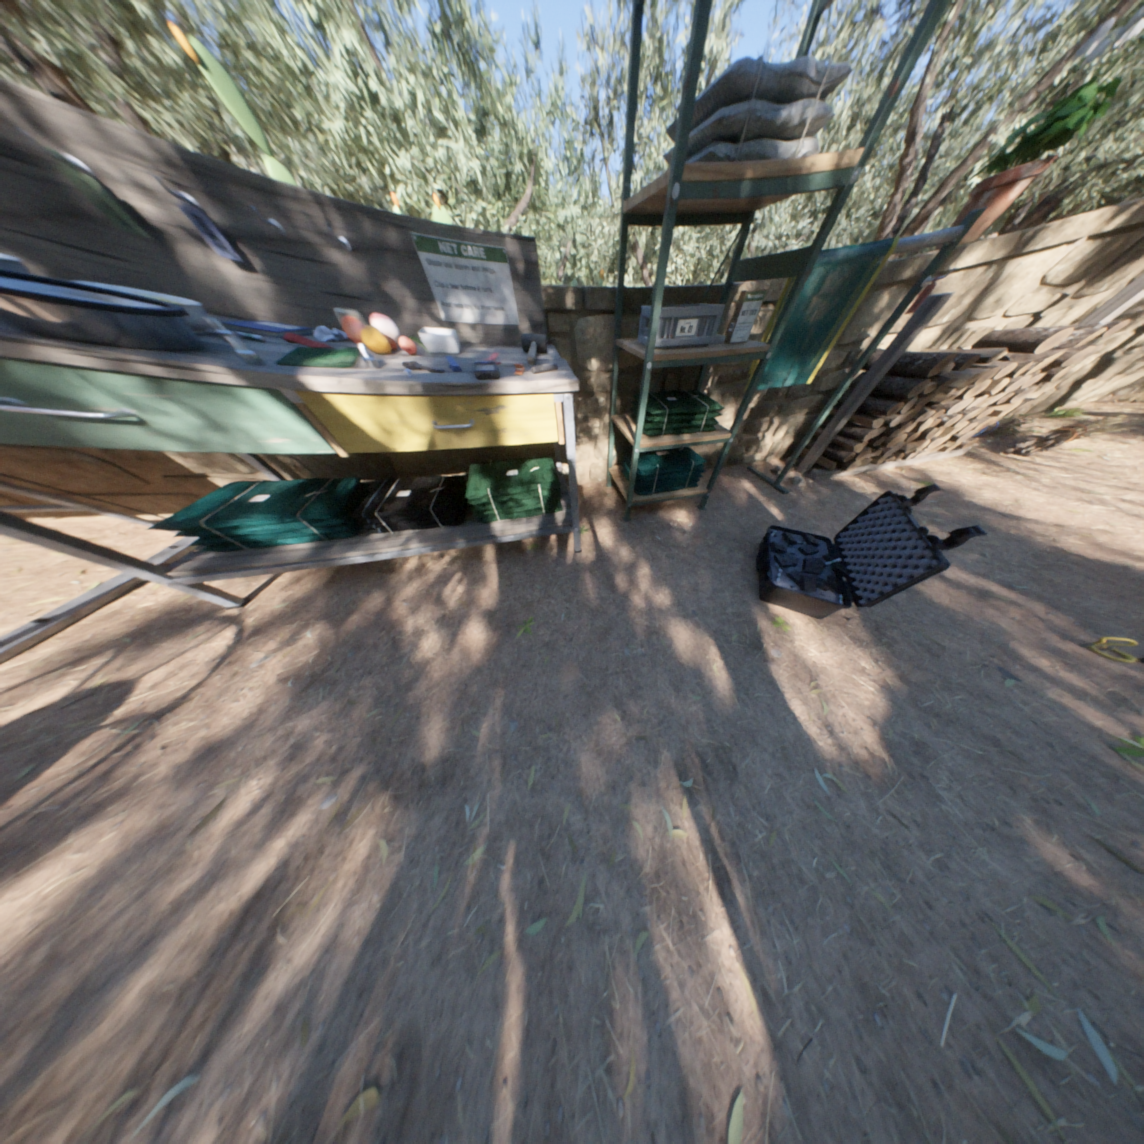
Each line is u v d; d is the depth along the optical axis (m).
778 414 1.999
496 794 0.771
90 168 0.939
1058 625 1.216
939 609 1.249
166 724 0.931
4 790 0.868
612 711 0.914
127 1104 0.596
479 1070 0.567
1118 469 2.040
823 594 1.133
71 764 0.888
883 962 0.648
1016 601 1.292
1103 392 2.778
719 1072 0.570
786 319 1.096
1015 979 0.665
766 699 0.953
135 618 1.188
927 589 1.327
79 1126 0.595
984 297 1.854
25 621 1.192
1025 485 1.951
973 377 1.699
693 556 1.468
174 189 0.955
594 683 0.978
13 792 0.863
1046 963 0.683
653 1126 0.547
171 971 0.658
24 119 0.906
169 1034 0.622
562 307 1.263
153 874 0.738
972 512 1.756
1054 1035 0.639
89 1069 0.619
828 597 1.122
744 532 1.623
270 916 0.678
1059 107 1.483
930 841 0.762
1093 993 0.673
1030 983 0.665
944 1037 0.615
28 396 0.714
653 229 10.658
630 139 1.016
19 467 1.389
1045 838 0.796
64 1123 0.599
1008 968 0.670
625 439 1.826
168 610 1.210
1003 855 0.765
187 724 0.927
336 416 0.789
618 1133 0.544
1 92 0.890
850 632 1.154
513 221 7.623
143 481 1.474
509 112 6.883
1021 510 1.760
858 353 1.848
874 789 0.813
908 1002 0.629
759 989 0.613
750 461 2.257
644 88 7.776
